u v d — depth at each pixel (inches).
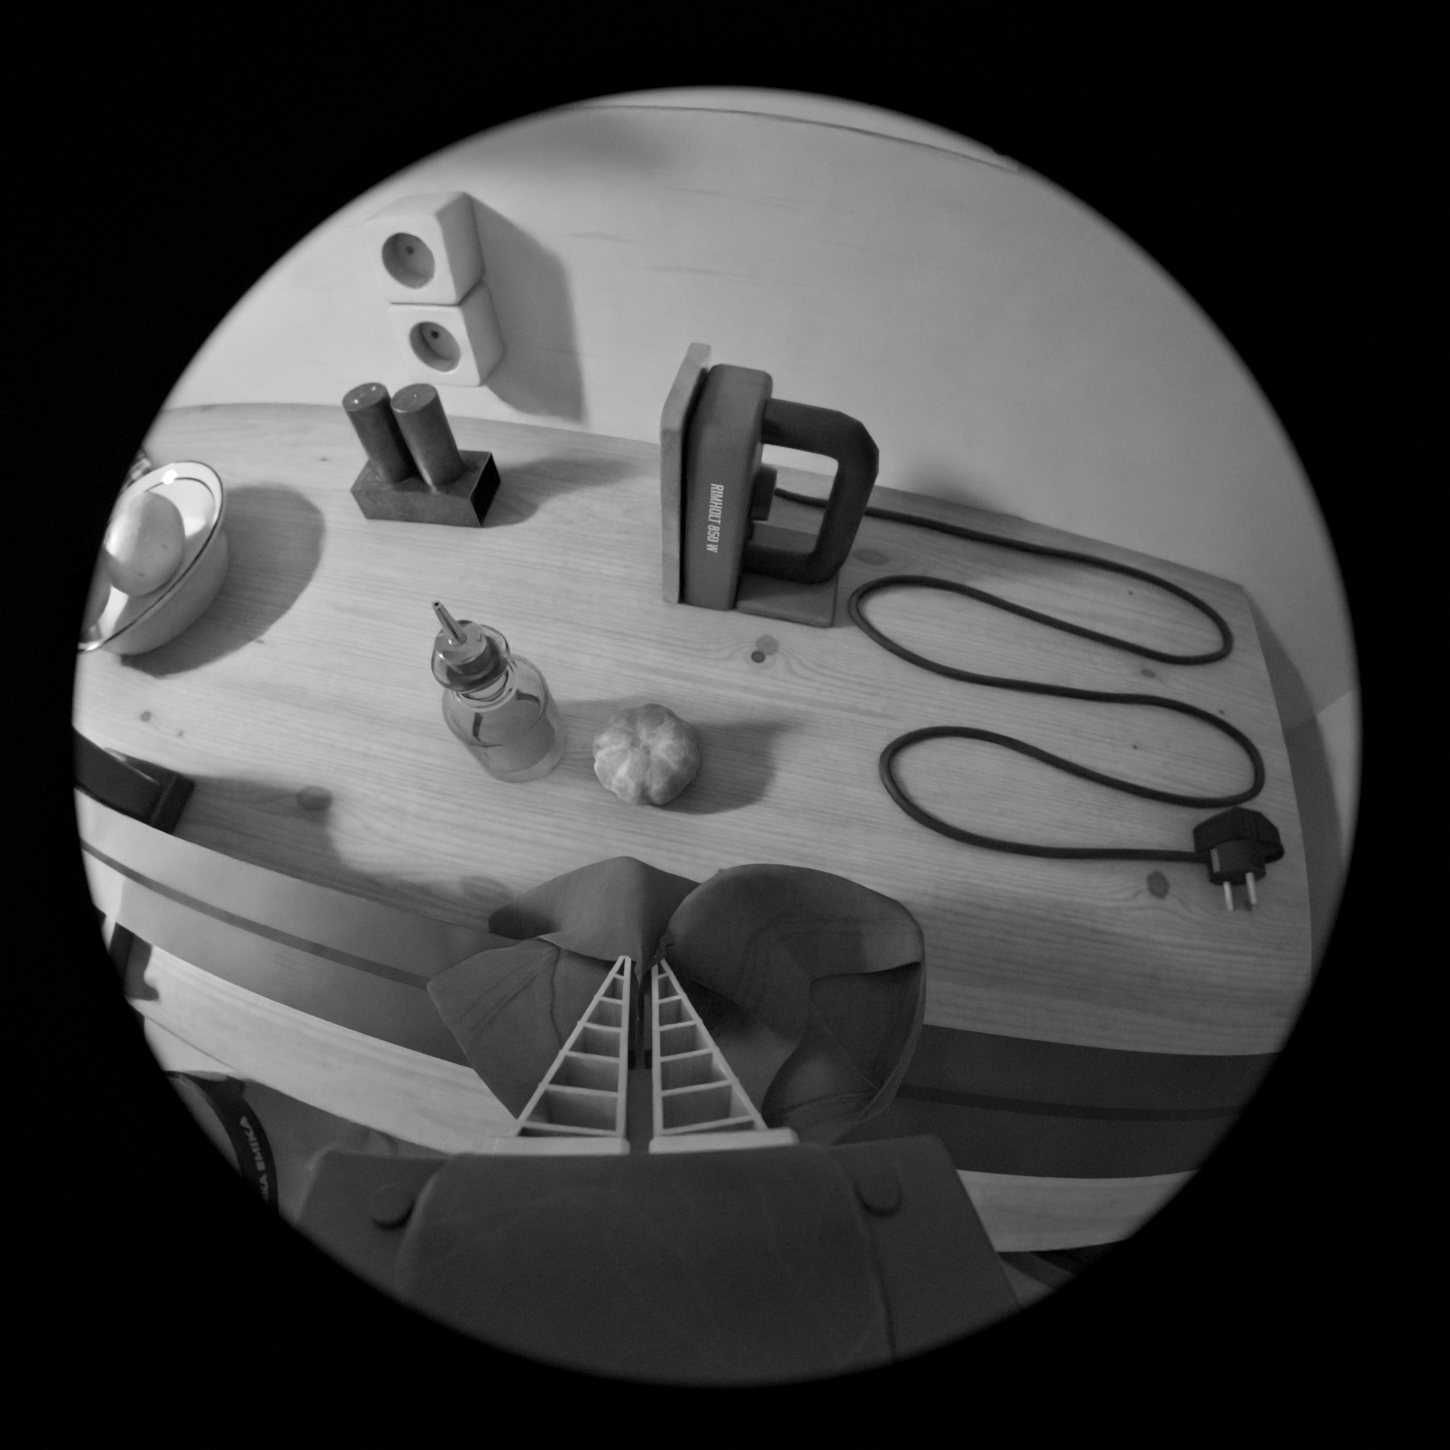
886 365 14.47
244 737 12.97
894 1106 6.54
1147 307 11.18
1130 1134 6.31
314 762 12.83
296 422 18.05
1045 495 16.89
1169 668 15.63
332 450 17.42
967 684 14.87
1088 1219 9.61
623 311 14.45
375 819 12.37
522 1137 3.68
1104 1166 6.15
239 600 14.68
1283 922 12.48
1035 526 17.69
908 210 10.97
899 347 13.95
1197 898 12.69
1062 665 15.36
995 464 16.38
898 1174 2.89
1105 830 13.33
